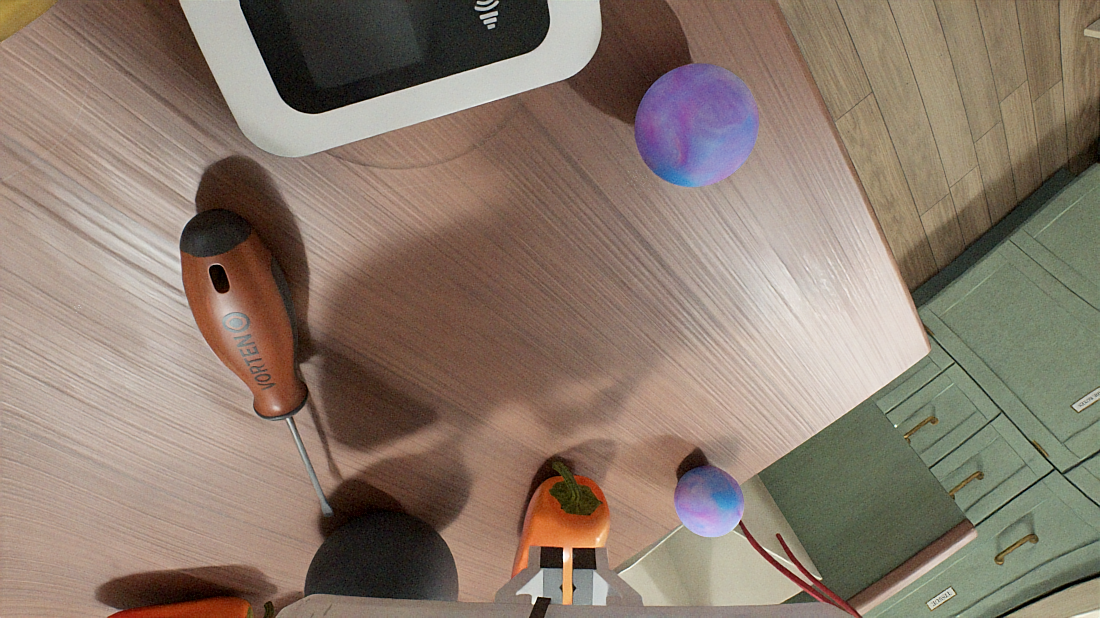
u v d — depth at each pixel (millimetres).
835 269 278
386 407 252
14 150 155
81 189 168
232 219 172
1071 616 1215
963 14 1335
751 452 354
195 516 261
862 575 598
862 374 338
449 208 205
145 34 150
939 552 555
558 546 287
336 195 192
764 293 275
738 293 270
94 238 178
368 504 287
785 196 243
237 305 176
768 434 347
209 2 140
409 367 243
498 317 240
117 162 167
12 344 189
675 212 233
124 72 154
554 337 255
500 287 231
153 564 273
